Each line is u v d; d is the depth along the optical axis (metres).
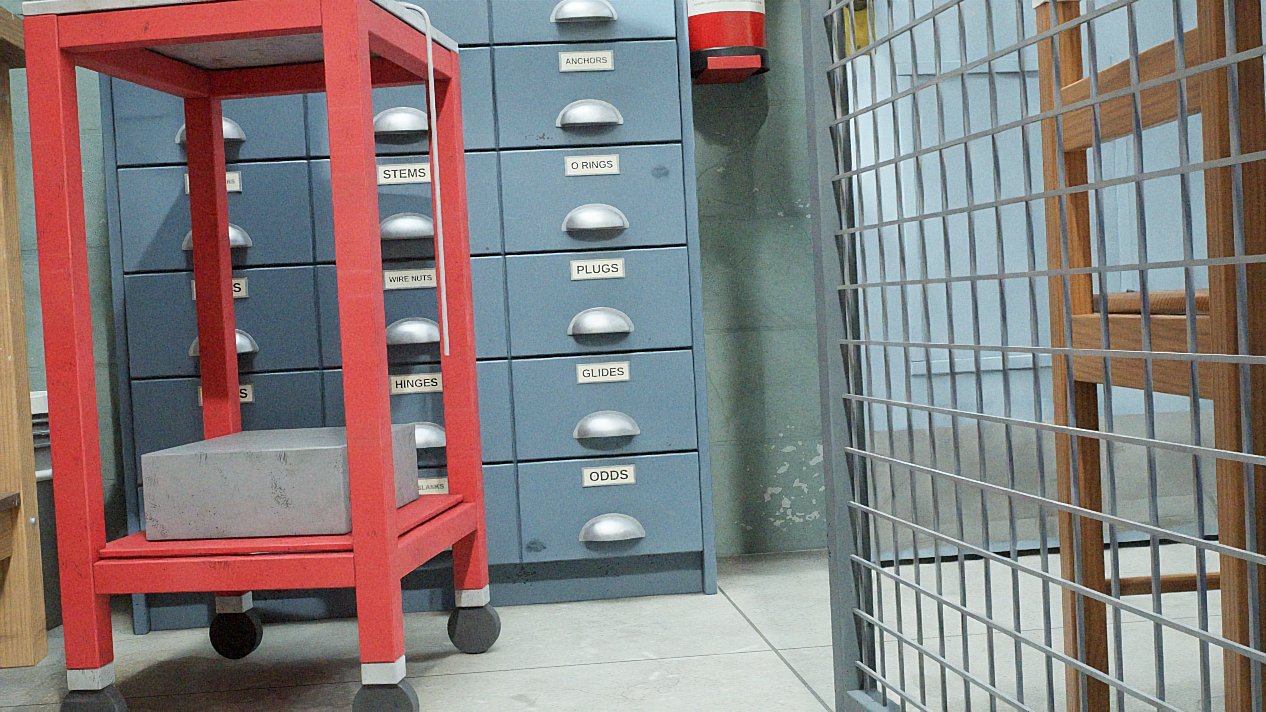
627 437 2.421
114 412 2.715
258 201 2.356
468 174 2.385
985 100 2.611
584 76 2.398
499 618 2.132
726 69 2.630
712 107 2.801
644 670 1.970
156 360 2.348
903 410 2.607
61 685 2.056
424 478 2.391
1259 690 0.792
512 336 2.399
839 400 1.444
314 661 2.124
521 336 2.400
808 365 2.832
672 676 1.930
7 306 2.165
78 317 1.721
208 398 2.143
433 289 2.385
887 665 1.926
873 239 2.592
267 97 2.353
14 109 2.683
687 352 2.426
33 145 1.711
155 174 2.340
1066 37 1.438
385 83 2.095
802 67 2.815
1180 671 1.816
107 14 1.695
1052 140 1.442
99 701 1.736
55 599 2.465
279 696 1.934
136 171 2.337
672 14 2.409
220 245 2.135
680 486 2.431
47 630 2.449
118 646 2.295
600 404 2.415
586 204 2.404
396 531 1.710
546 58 2.392
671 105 2.413
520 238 2.396
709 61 2.616
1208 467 2.680
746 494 2.828
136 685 2.034
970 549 1.154
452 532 1.963
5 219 2.168
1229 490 1.080
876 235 2.592
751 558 2.780
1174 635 2.000
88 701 1.738
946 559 2.660
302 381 2.370
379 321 1.685
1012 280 2.626
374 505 1.677
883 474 2.604
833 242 1.439
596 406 2.415
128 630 2.415
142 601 2.370
